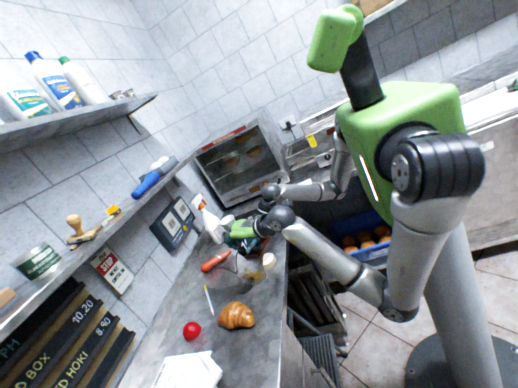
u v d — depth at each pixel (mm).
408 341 1342
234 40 1712
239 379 644
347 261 608
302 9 1585
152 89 1516
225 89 1864
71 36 1099
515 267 1390
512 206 1270
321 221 2272
